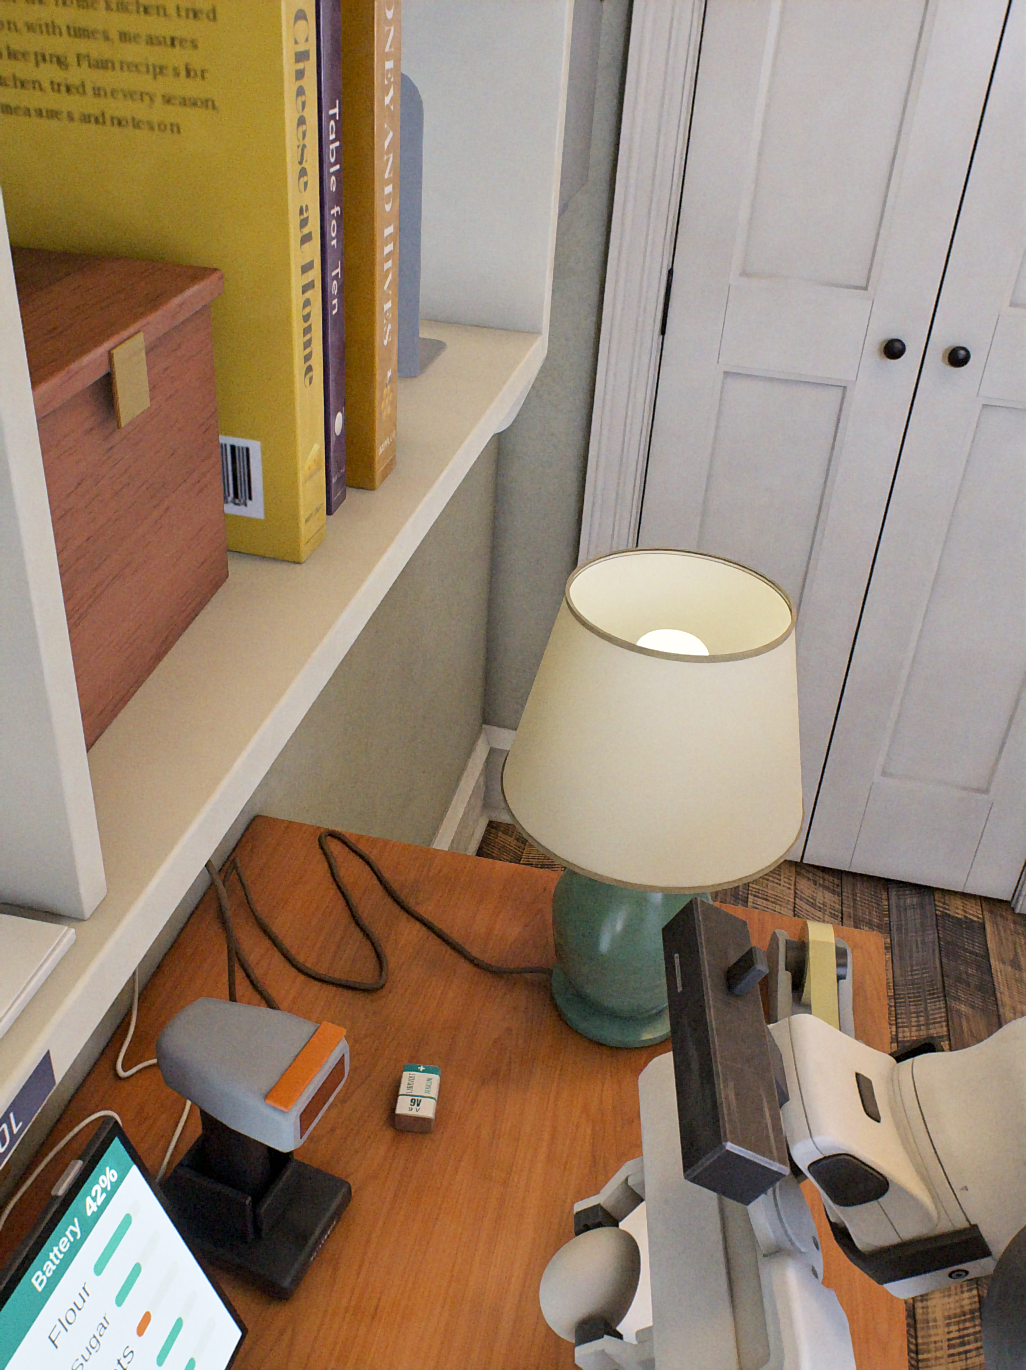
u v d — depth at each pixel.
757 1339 0.505
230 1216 0.744
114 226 0.464
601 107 1.707
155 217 0.458
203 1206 0.751
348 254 0.533
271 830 1.116
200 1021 0.705
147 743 0.405
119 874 0.350
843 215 1.723
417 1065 0.878
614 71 1.681
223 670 0.445
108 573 0.394
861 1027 0.959
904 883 2.279
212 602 0.487
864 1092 0.503
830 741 2.163
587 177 1.645
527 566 2.098
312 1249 0.753
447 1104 0.873
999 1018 2.008
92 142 0.449
